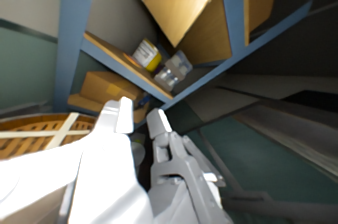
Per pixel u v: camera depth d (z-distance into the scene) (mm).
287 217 402
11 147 126
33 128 169
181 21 89
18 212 144
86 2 135
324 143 470
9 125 129
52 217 160
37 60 178
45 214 154
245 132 751
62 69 208
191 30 328
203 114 1301
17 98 204
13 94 191
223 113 1065
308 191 412
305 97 670
